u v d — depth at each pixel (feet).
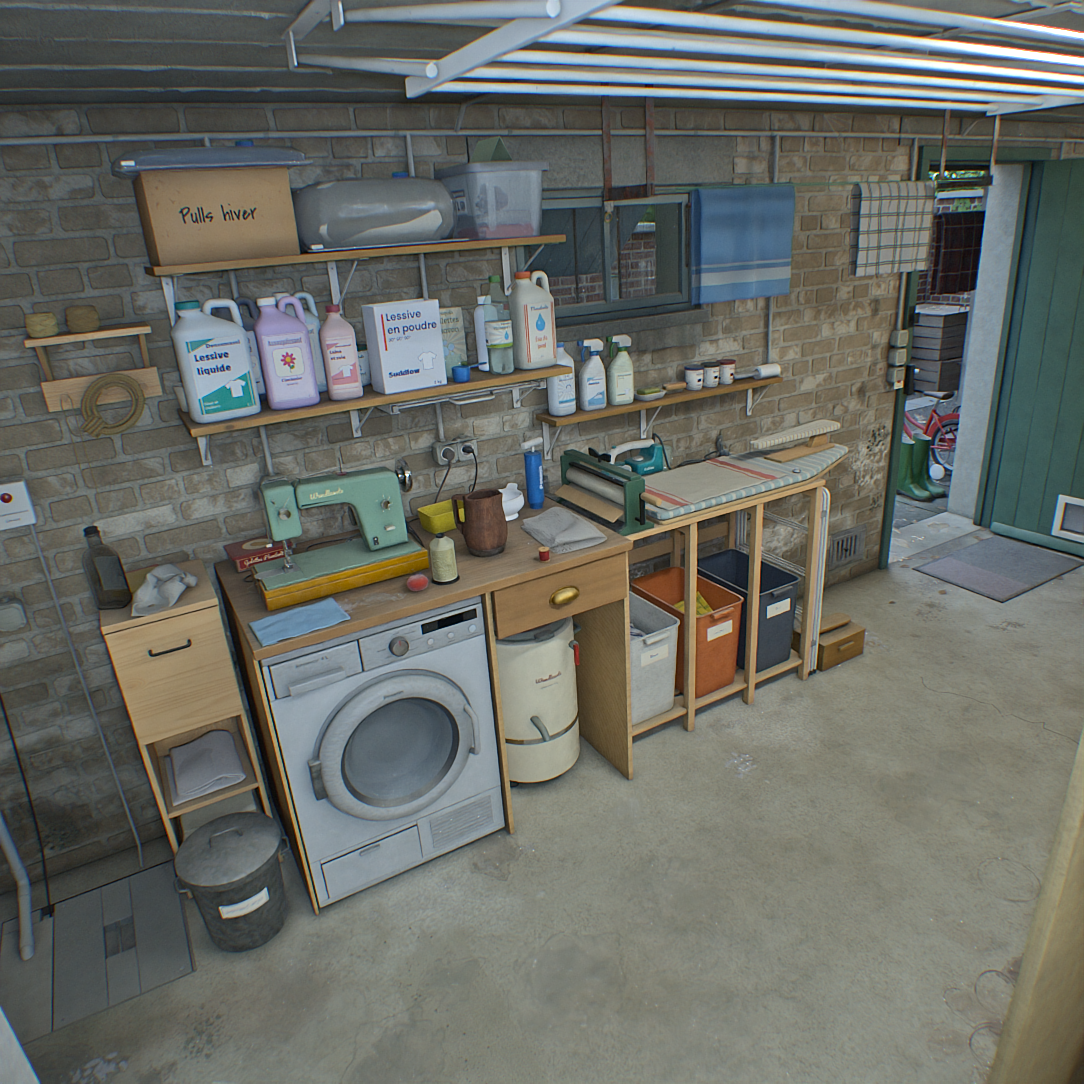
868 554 13.203
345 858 7.194
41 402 6.602
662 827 8.055
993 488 14.552
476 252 8.163
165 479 7.307
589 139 8.391
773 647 10.067
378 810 7.048
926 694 9.931
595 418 8.875
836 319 11.154
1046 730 9.084
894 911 6.881
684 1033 5.961
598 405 9.008
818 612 10.213
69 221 6.317
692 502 8.488
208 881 6.465
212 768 7.502
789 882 7.274
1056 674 10.142
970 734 9.120
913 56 5.256
